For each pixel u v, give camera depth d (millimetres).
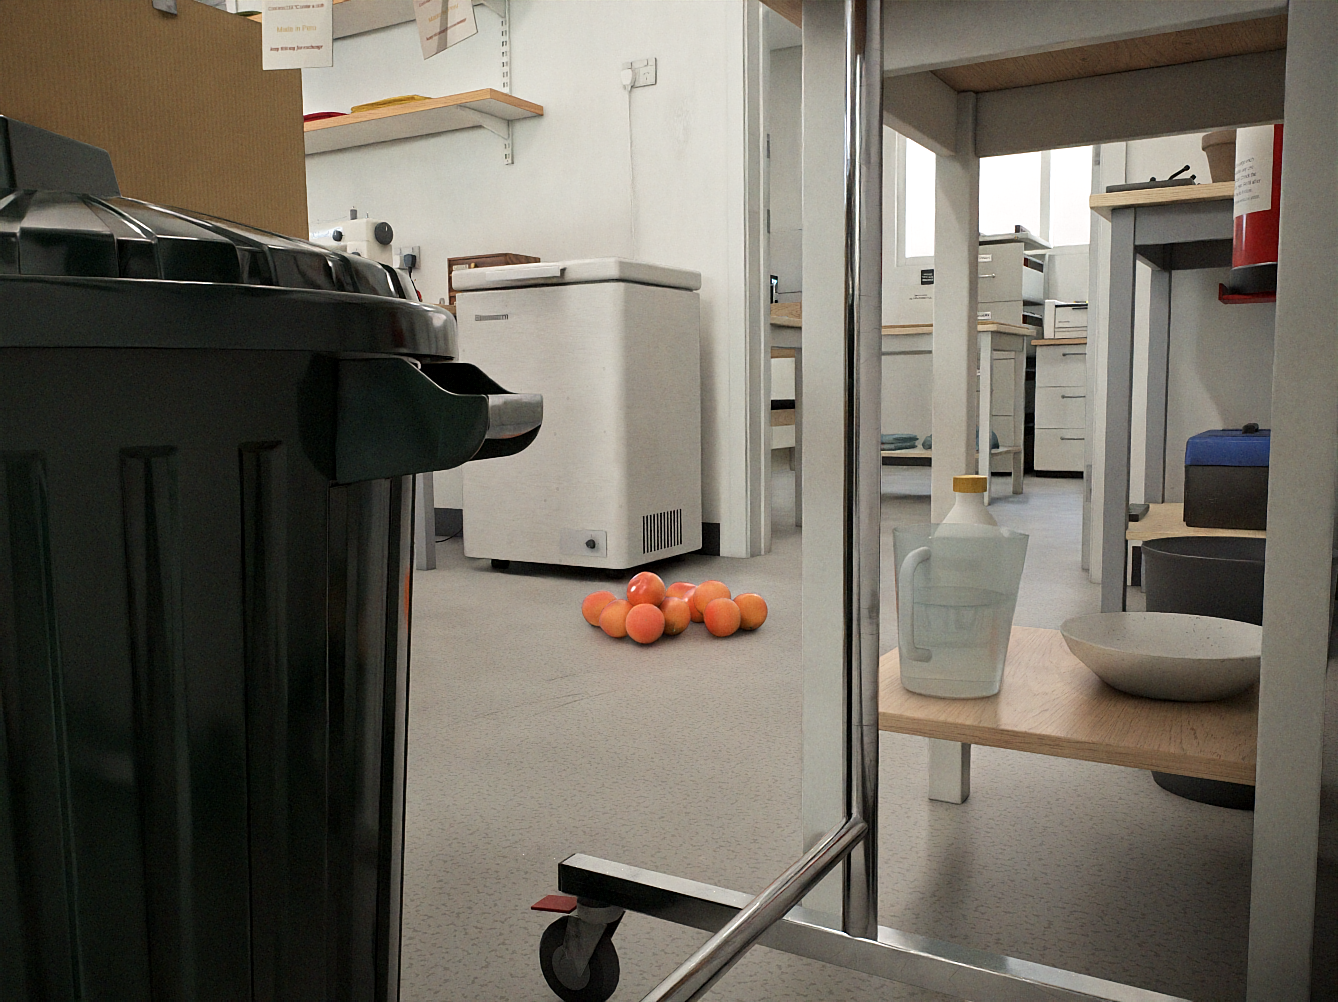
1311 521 807
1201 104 1168
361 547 656
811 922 801
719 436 3367
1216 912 1073
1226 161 2054
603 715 1750
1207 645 1113
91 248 520
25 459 521
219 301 533
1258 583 1284
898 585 991
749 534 3348
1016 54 896
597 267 2855
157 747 570
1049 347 5998
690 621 2450
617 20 3409
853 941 780
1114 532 2198
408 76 3846
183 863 585
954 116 1270
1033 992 719
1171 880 1143
